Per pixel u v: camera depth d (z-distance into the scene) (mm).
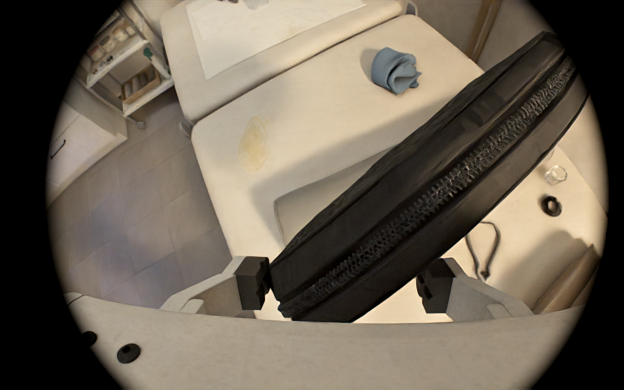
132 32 1236
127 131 1637
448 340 52
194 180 1385
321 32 630
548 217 393
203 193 1346
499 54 740
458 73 520
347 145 505
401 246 71
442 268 95
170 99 1657
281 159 518
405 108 512
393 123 505
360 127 515
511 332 52
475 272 389
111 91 1643
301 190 422
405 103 515
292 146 525
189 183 1384
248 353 50
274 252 454
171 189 1393
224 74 636
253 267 100
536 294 359
